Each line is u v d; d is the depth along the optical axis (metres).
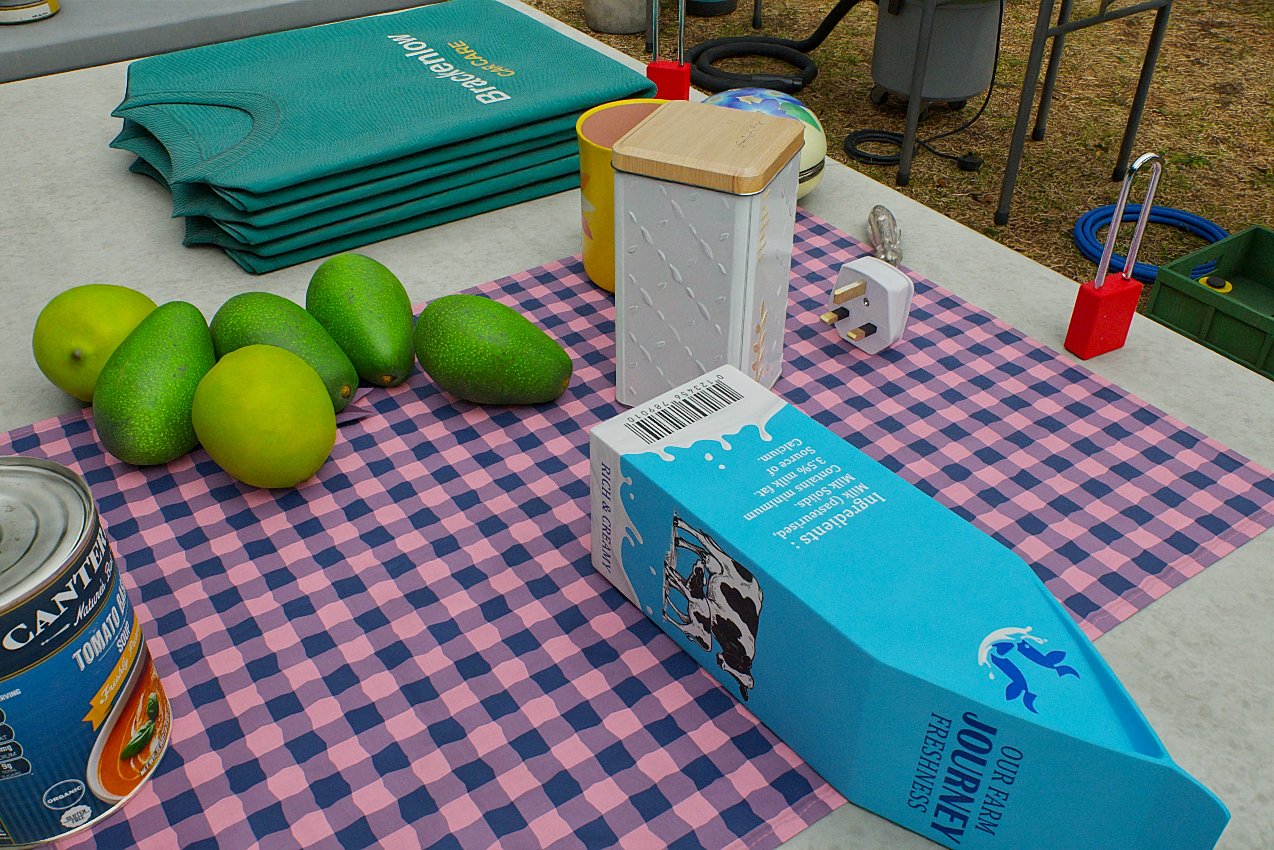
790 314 0.712
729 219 0.538
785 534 0.428
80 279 0.746
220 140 0.804
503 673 0.479
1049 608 0.402
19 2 1.150
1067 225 2.435
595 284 0.742
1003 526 0.554
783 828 0.421
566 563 0.533
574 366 0.665
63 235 0.795
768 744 0.451
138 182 0.864
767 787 0.435
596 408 0.632
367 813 0.425
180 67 0.896
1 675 0.366
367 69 0.895
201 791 0.432
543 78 0.883
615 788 0.434
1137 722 0.364
